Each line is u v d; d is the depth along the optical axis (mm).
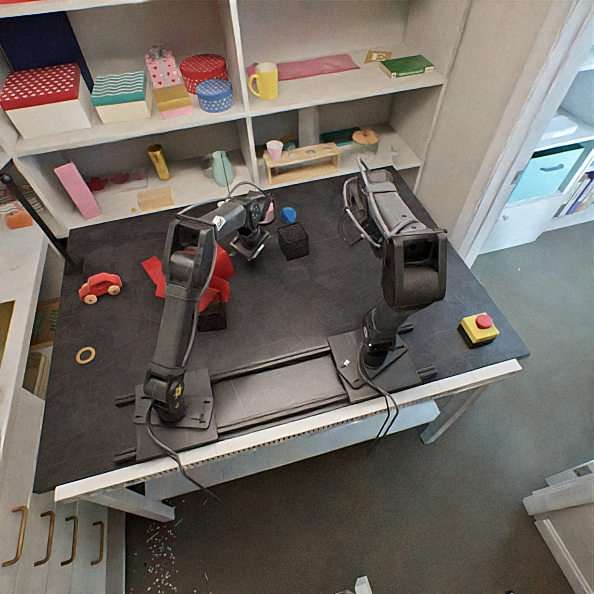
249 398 916
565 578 1390
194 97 1350
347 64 1463
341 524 1519
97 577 1157
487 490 1572
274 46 1464
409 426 1516
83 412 910
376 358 870
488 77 1204
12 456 917
